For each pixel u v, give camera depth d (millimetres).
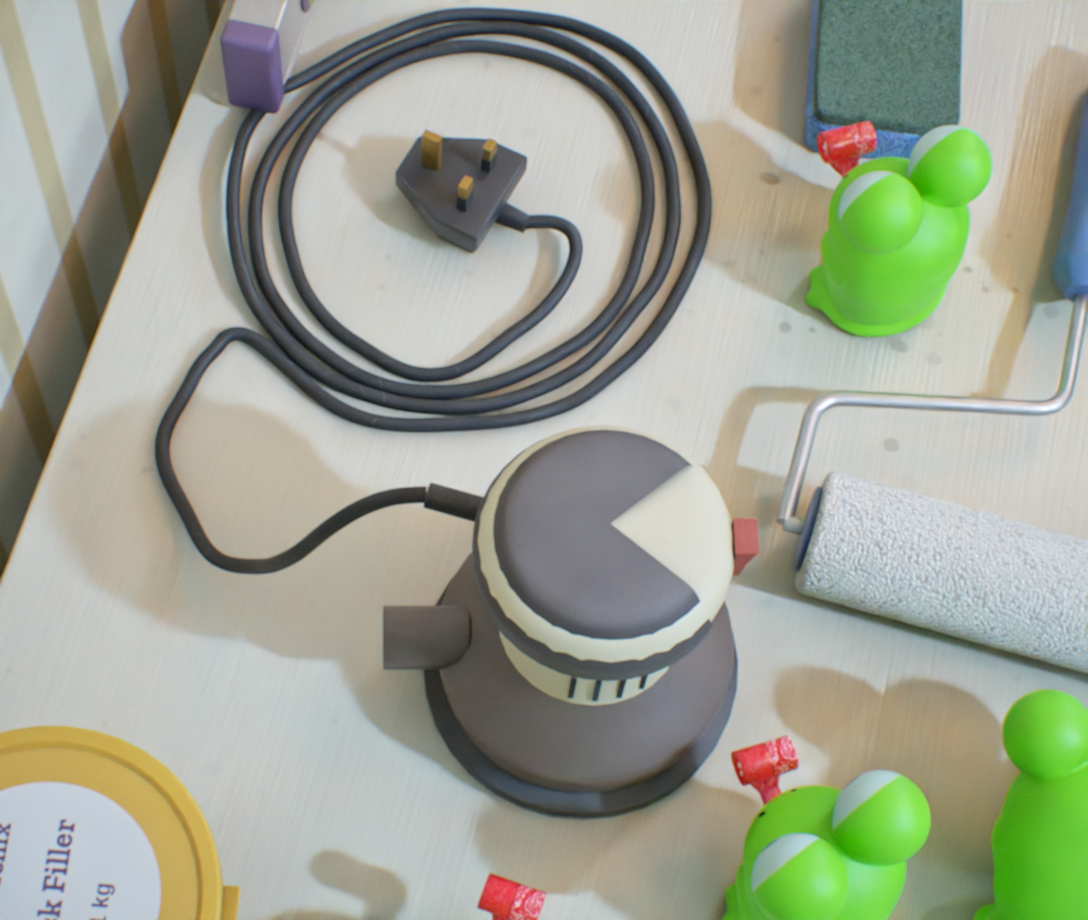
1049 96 998
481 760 834
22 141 875
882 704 866
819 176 973
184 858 730
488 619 813
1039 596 837
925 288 902
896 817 747
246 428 904
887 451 915
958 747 860
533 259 946
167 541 880
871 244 865
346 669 861
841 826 757
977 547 841
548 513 732
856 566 844
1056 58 1008
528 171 966
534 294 939
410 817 836
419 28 988
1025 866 783
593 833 837
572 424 913
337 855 828
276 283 934
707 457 909
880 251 869
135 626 864
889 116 950
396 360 915
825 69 959
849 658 874
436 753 848
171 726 847
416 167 936
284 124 963
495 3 1005
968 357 937
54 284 965
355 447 903
